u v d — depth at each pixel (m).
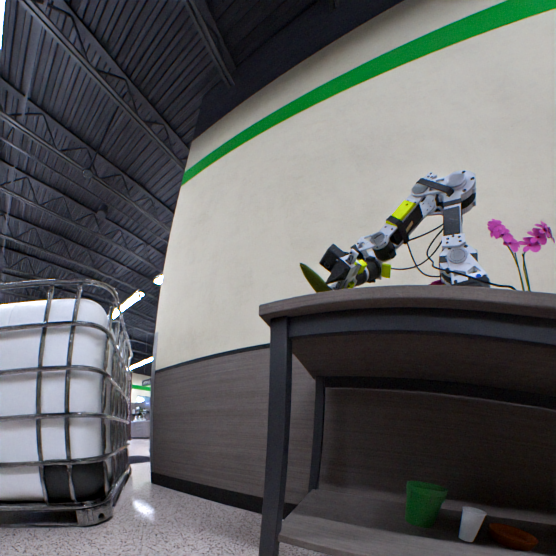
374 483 0.816
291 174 0.652
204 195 1.016
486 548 0.306
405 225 0.259
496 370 0.327
